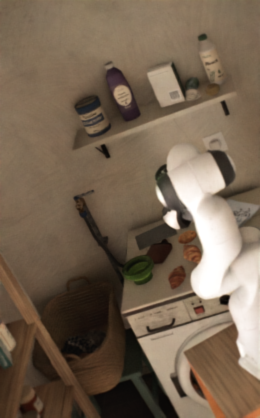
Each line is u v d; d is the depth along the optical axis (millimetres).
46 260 3209
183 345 2616
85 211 2960
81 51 2721
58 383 2665
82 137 2789
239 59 2705
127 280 2687
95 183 3003
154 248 2733
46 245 3169
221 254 1925
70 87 2796
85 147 2702
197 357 2312
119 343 2946
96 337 3146
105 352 2761
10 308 3081
